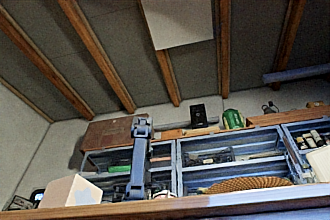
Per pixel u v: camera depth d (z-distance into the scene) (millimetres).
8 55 2446
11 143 2790
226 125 2261
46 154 3081
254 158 1887
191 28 2033
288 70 2612
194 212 461
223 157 1954
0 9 1970
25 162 2961
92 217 496
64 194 634
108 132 2510
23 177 2859
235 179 613
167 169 1978
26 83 2832
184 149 2324
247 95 2997
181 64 2659
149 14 1930
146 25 2169
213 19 2174
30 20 2108
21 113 3027
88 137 2528
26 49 2248
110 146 2335
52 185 695
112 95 3097
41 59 2452
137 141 845
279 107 2708
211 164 1930
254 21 2204
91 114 3402
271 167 1895
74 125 3415
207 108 2997
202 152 2323
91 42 2232
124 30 2244
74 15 1969
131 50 2459
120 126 2537
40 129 3343
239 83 2976
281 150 2278
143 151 820
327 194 413
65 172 2755
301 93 2789
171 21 1980
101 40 2334
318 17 2183
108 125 2600
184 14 1932
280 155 1854
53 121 3570
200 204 458
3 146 2669
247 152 2332
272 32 2317
